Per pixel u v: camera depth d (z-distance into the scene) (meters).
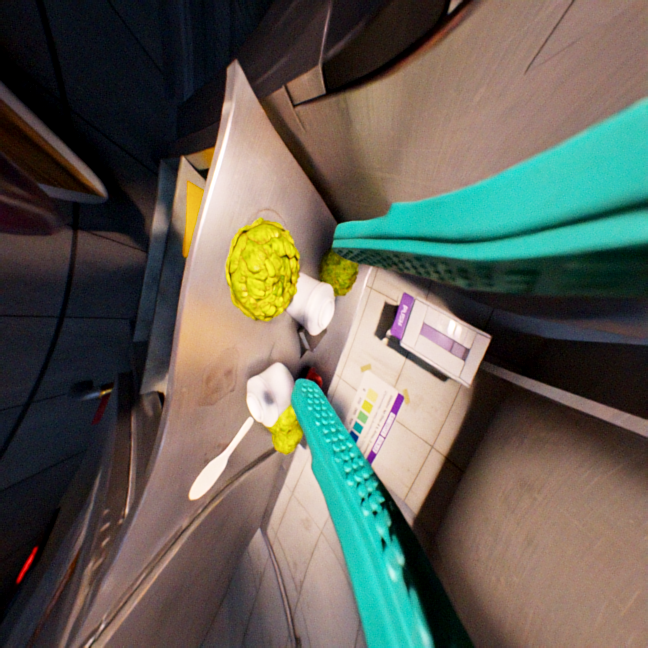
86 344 0.630
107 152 0.545
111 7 0.530
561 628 0.262
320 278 0.494
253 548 0.816
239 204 0.221
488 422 0.379
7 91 0.403
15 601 0.502
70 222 0.542
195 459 0.286
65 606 0.299
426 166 0.177
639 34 0.111
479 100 0.124
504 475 0.323
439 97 0.128
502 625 0.300
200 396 0.260
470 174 0.161
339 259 0.414
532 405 0.323
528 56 0.112
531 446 0.306
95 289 0.598
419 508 0.441
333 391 0.632
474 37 0.110
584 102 0.123
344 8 0.133
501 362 0.374
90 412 0.707
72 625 0.262
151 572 0.296
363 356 0.584
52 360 0.608
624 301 0.256
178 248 0.405
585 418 0.280
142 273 0.660
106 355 0.669
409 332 0.414
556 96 0.121
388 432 0.512
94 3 0.519
